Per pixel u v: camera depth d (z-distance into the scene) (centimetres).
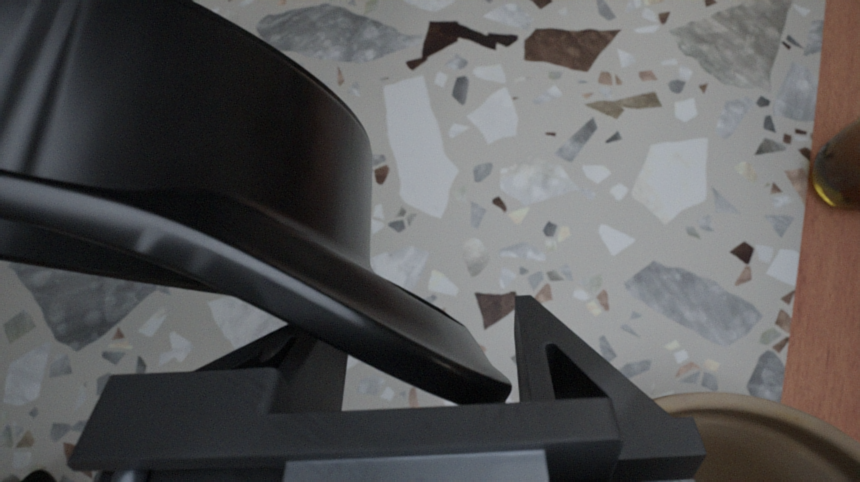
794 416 32.0
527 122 53.9
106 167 9.1
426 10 58.8
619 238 49.7
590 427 8.0
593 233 49.8
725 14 58.4
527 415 8.3
